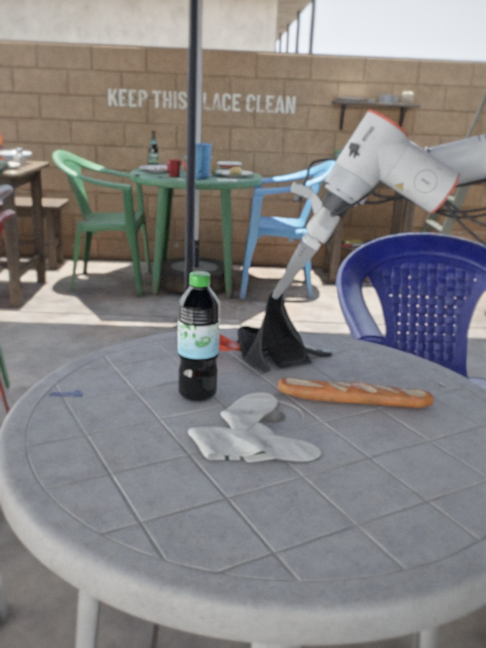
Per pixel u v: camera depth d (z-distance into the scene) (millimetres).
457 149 1159
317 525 742
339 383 1054
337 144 4450
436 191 1078
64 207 4574
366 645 1475
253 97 4345
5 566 1670
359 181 1087
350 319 1599
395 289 1866
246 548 699
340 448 907
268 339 1190
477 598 677
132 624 1506
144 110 4367
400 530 739
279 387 1051
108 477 816
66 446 883
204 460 863
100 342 3171
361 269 1818
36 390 1041
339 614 625
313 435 939
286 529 733
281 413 1013
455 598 659
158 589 642
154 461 856
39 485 794
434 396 1083
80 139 4426
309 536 723
